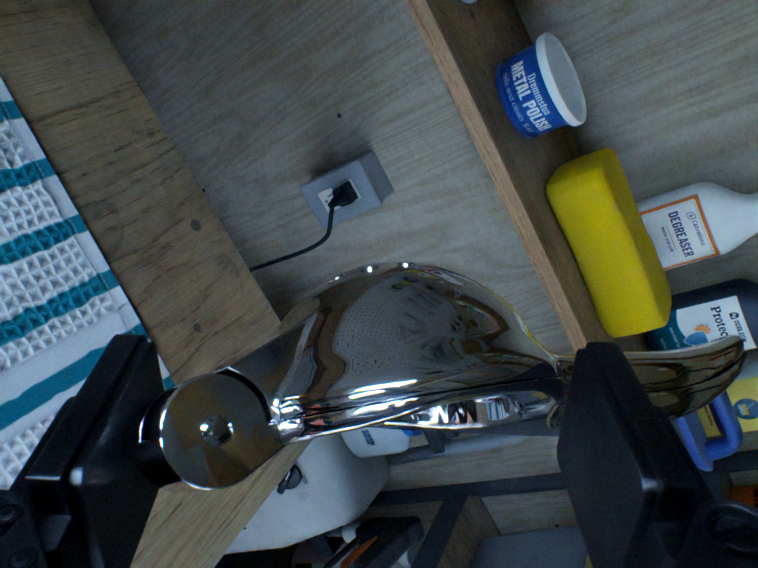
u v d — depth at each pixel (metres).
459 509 1.146
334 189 0.931
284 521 0.990
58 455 0.095
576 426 0.127
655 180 0.814
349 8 0.879
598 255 0.679
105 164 0.349
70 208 0.323
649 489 0.095
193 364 0.359
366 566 0.823
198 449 0.105
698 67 0.736
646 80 0.765
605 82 0.786
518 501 1.173
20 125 0.313
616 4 0.741
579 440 0.125
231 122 1.052
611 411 0.109
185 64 1.037
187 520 0.330
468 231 0.961
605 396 0.112
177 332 0.357
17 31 0.327
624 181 0.706
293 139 1.017
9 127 0.308
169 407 0.104
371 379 0.109
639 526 0.098
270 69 0.976
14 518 0.087
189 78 1.047
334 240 1.075
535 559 1.047
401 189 0.976
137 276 0.346
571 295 0.663
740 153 0.758
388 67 0.895
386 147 0.954
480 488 1.167
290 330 0.121
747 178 0.767
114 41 1.077
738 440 0.758
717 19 0.706
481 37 0.660
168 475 0.105
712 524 0.092
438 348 0.113
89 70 0.356
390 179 0.976
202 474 0.104
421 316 0.118
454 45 0.597
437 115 0.898
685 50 0.733
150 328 0.344
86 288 0.318
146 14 1.024
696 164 0.785
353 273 0.133
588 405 0.120
